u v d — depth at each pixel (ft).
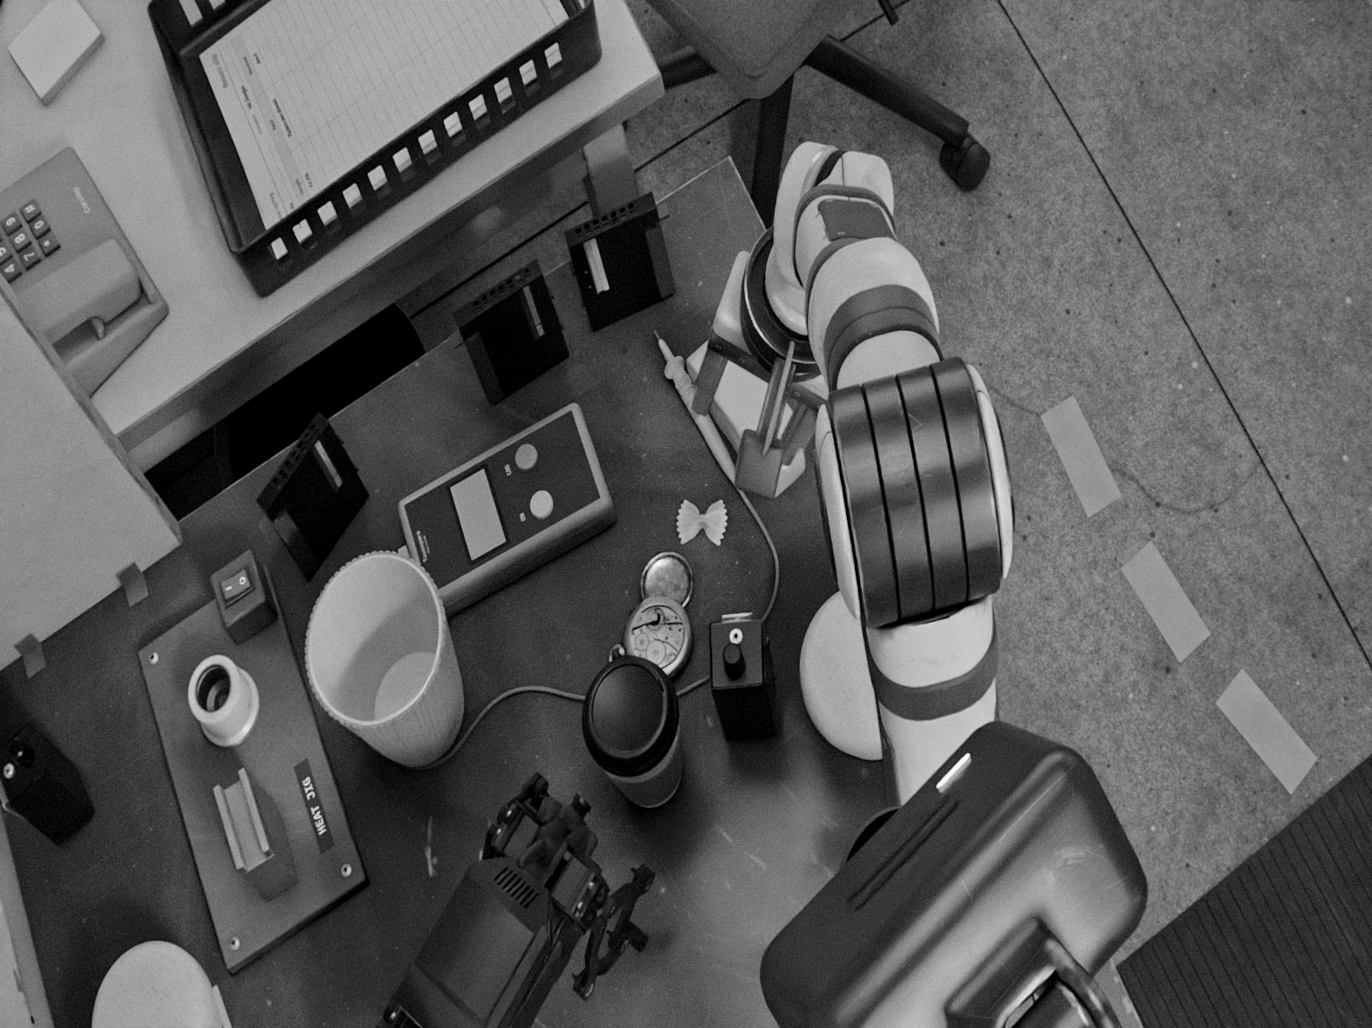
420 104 4.896
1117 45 7.546
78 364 4.665
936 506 2.065
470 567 4.269
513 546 4.269
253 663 4.343
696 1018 3.920
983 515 2.066
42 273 4.789
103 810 4.318
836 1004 1.492
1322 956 6.114
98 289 4.633
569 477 4.307
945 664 2.208
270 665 4.334
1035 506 6.894
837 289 2.352
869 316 2.278
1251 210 7.176
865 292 2.313
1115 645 6.653
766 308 3.231
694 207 4.626
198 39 5.130
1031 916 1.514
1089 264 7.209
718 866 4.030
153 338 4.811
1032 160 7.416
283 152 4.920
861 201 2.800
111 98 5.136
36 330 3.777
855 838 1.717
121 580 4.495
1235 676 6.532
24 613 4.386
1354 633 6.513
